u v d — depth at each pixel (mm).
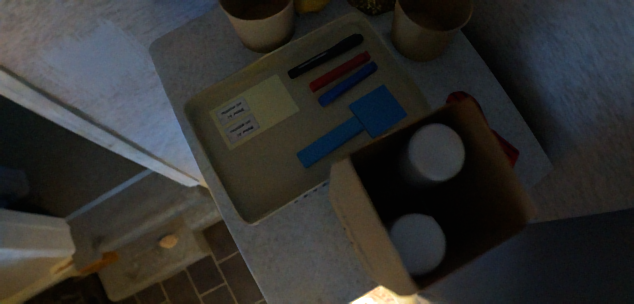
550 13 471
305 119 569
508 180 292
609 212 528
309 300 509
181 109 579
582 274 408
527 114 641
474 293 601
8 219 1406
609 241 436
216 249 2258
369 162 440
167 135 1307
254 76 587
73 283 2158
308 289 513
